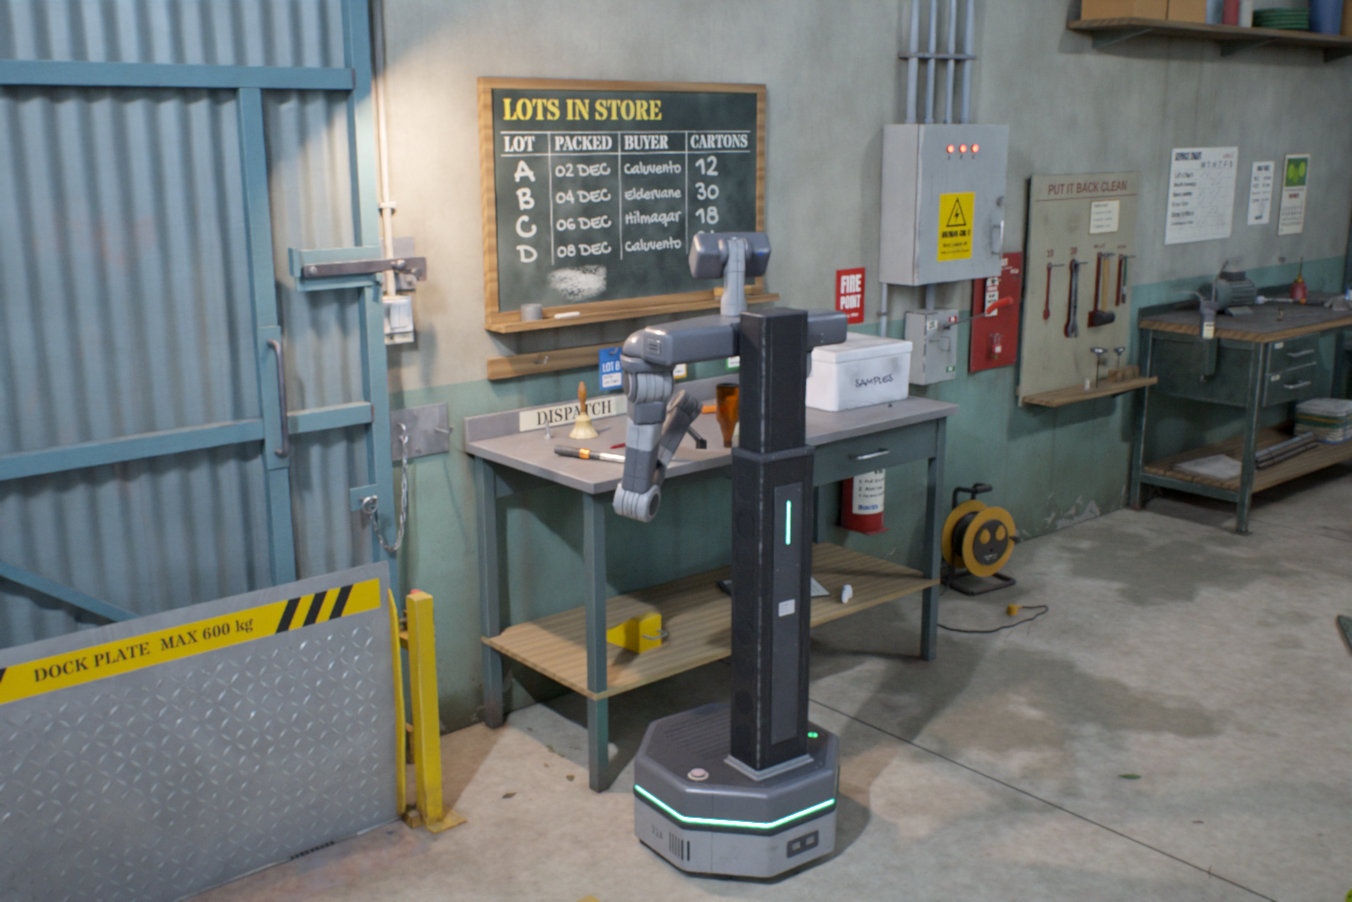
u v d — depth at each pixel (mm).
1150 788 3638
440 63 3590
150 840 3010
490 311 3794
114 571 3216
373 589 3265
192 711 3013
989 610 4976
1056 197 5455
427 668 3360
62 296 3019
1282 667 4444
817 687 4300
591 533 3457
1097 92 5582
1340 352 7485
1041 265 5469
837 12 4520
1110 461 6157
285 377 3402
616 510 3181
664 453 3233
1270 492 6554
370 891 3162
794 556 3105
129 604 3244
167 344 3192
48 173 2955
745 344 3005
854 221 4755
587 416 3883
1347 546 5713
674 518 4437
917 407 4273
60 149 2977
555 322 3855
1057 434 5834
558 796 3607
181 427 3263
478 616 3988
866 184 4762
